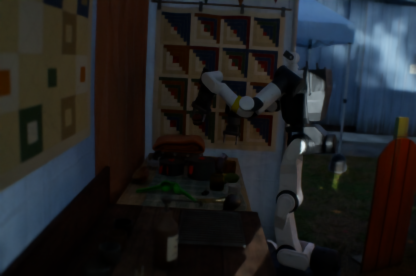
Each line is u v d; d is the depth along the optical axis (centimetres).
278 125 305.4
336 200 445.8
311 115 226.6
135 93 249.7
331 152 229.8
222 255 129.9
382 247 285.6
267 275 117.9
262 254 131.5
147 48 294.6
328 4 893.5
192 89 292.1
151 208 167.3
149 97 300.5
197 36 285.4
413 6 892.6
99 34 164.1
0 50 83.2
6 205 104.2
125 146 224.0
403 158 275.8
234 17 283.1
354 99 931.1
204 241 135.0
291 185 241.6
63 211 115.2
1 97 84.9
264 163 311.0
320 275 238.1
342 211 411.1
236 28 284.5
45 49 107.5
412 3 880.4
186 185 224.1
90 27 148.1
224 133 275.8
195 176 234.3
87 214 136.6
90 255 123.3
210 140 298.8
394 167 274.3
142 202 193.6
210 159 241.8
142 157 285.9
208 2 288.4
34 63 100.4
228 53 287.6
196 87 292.0
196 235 143.7
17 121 93.5
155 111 294.7
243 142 299.0
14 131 92.2
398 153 272.5
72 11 127.6
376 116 928.9
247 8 289.8
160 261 117.3
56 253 107.1
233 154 308.1
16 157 93.6
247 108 206.3
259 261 126.5
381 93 919.2
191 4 289.6
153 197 201.2
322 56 914.7
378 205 275.6
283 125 305.2
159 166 244.0
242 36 285.6
